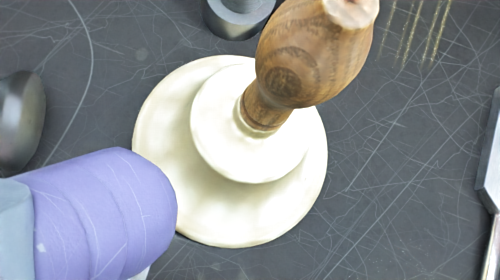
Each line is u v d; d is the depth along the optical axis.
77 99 0.293
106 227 0.091
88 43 0.298
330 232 0.303
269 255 0.296
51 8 0.298
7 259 0.078
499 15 0.341
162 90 0.292
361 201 0.308
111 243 0.092
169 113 0.280
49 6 0.298
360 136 0.314
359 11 0.149
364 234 0.306
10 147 0.252
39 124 0.269
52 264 0.084
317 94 0.173
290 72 0.167
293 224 0.296
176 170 0.273
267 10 0.295
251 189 0.256
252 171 0.245
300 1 0.159
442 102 0.326
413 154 0.318
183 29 0.308
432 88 0.326
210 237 0.285
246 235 0.287
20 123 0.251
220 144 0.243
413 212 0.312
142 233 0.096
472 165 0.322
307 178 0.291
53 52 0.294
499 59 0.336
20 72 0.261
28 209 0.082
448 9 0.336
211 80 0.250
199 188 0.268
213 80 0.250
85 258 0.088
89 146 0.290
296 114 0.250
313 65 0.161
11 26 0.293
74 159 0.100
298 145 0.250
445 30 0.333
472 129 0.326
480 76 0.332
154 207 0.099
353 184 0.309
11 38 0.292
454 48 0.332
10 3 0.295
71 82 0.293
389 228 0.308
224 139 0.242
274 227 0.290
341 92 0.317
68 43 0.296
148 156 0.284
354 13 0.149
